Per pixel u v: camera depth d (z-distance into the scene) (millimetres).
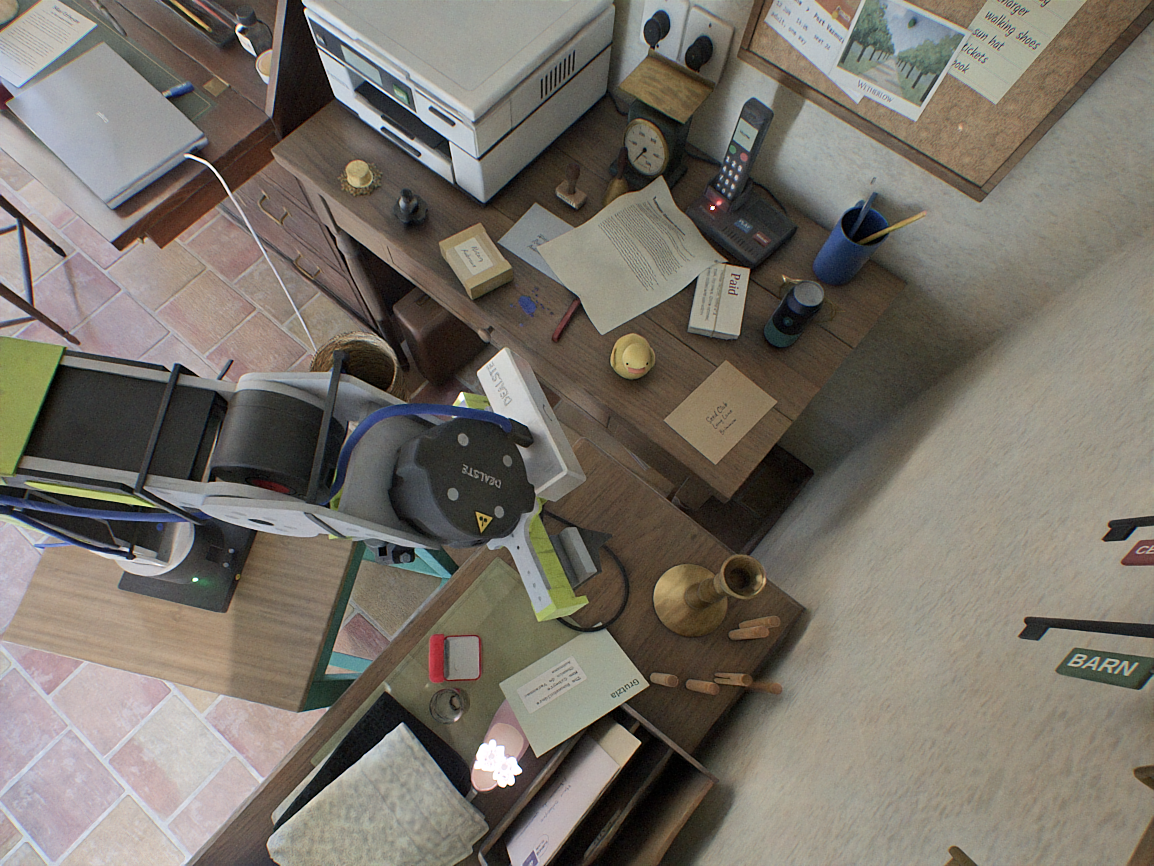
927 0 644
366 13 834
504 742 658
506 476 262
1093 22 573
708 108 935
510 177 944
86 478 238
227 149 971
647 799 637
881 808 360
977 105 686
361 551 730
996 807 288
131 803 1400
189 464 245
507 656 692
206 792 1408
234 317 1760
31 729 1444
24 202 1873
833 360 879
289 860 590
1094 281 731
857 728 450
